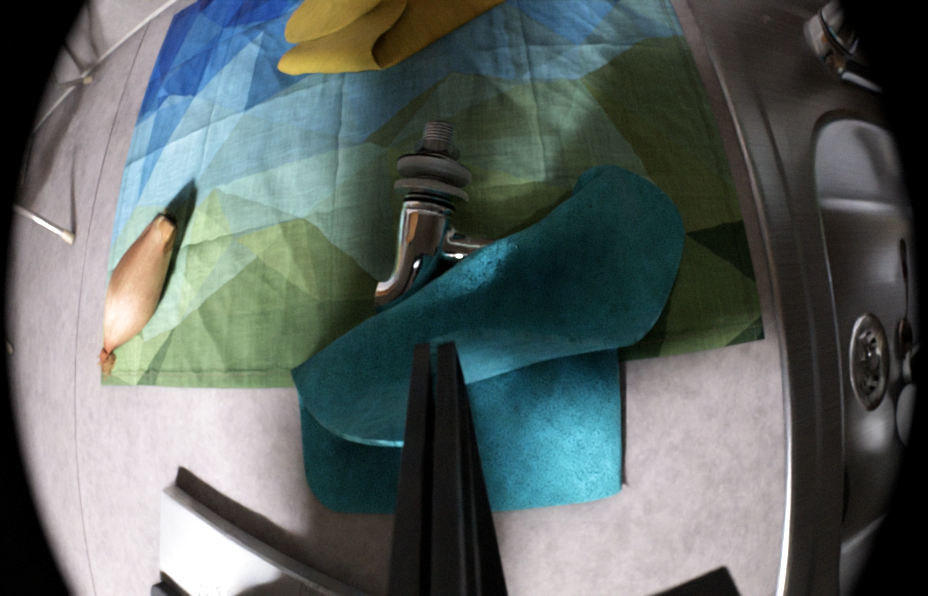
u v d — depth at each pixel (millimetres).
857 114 188
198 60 267
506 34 227
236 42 261
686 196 196
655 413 183
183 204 239
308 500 196
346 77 235
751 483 168
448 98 223
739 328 182
